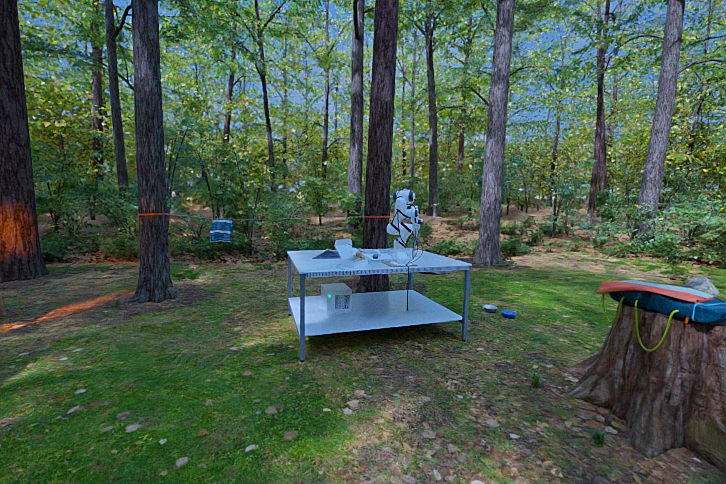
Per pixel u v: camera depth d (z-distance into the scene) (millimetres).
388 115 4860
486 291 5274
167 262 4506
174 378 2458
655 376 1874
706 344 1774
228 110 28362
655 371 1881
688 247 10662
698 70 14456
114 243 7720
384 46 4743
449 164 28035
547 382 2495
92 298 4494
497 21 7297
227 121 30200
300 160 14481
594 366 2262
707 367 1771
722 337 1739
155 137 4228
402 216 2977
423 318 3248
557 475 1613
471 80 34099
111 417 1999
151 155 4232
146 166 4216
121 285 5244
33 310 3953
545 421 2031
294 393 2288
